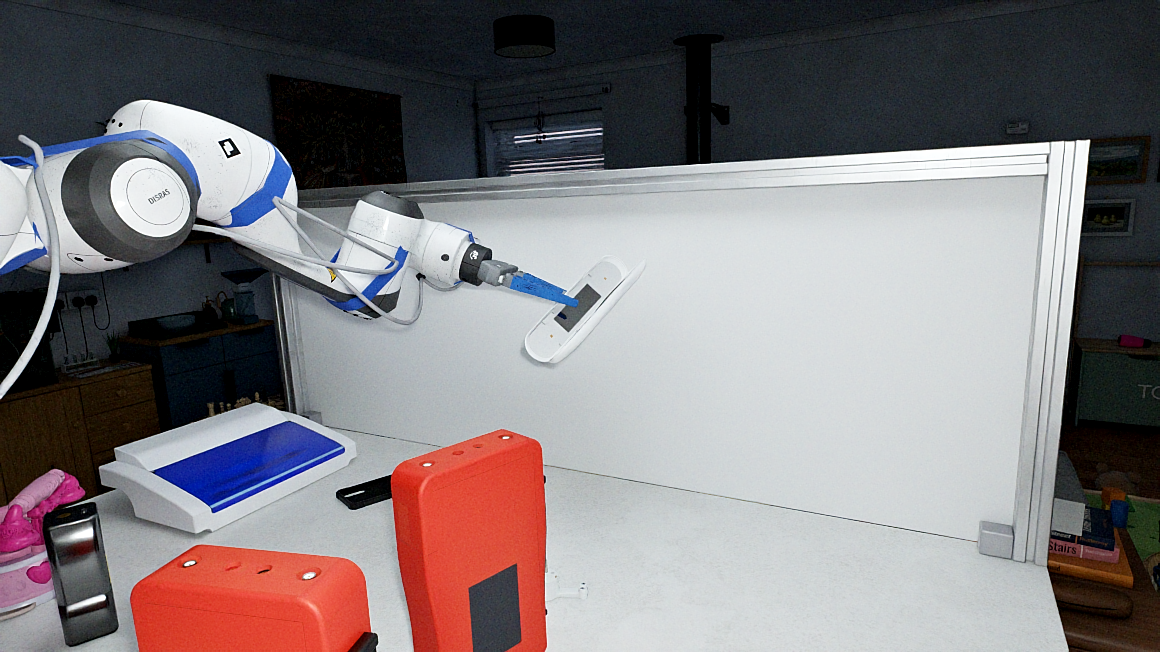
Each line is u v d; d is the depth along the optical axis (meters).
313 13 3.843
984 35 4.225
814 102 4.784
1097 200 4.078
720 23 4.425
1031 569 0.906
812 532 1.028
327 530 1.097
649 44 4.944
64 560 0.802
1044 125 4.158
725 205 1.068
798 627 0.804
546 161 6.114
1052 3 4.027
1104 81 3.979
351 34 4.332
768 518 1.078
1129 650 0.981
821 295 1.023
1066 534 1.169
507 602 0.722
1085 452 3.599
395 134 5.333
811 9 4.175
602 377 1.234
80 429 3.163
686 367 1.151
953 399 0.962
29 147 0.590
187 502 1.095
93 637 0.830
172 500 1.094
